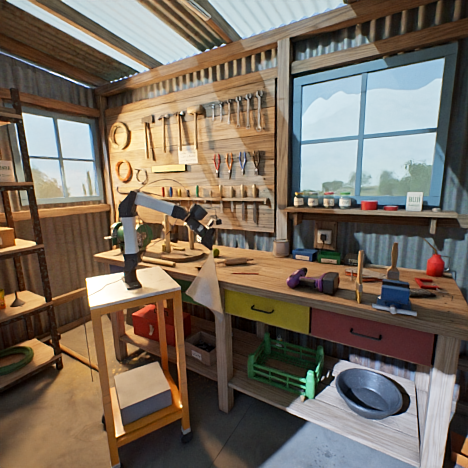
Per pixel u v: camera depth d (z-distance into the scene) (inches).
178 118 86.86
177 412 55.94
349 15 59.29
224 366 62.88
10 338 89.19
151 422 53.41
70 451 56.70
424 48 56.58
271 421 62.71
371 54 59.46
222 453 55.56
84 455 55.79
